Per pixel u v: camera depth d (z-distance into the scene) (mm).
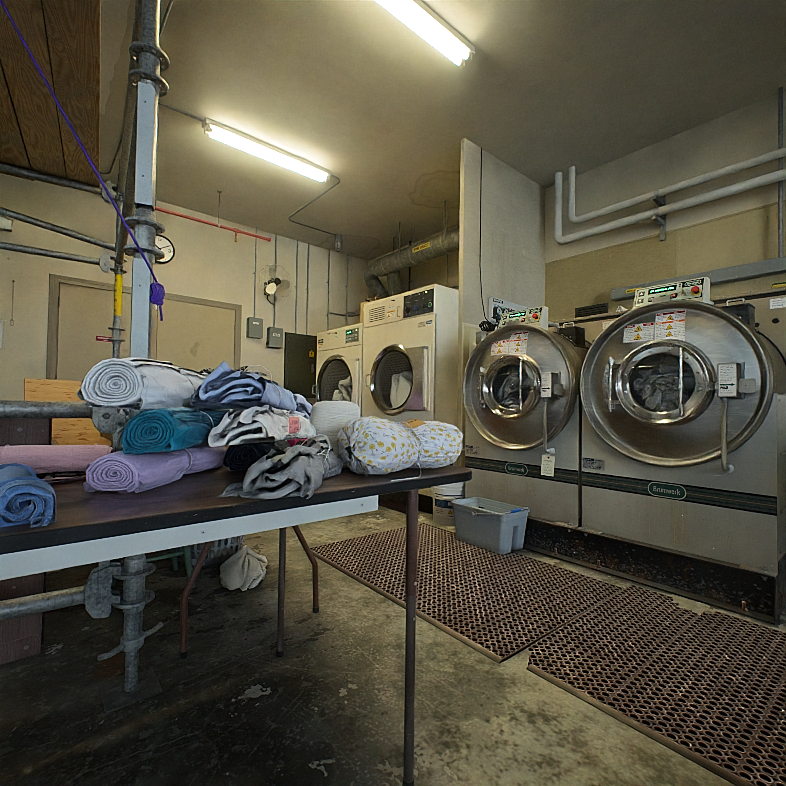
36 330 4387
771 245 3234
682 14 2605
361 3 2563
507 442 2964
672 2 2530
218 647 1605
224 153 4124
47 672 1445
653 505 2271
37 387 2981
